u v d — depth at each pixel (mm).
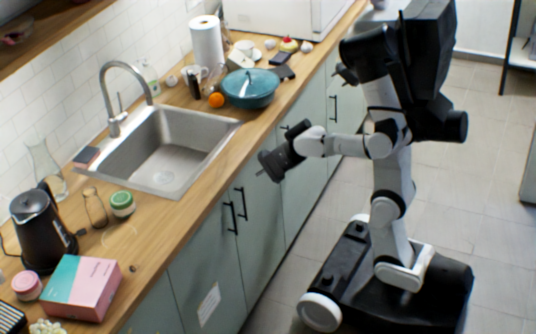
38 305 1668
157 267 1750
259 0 2725
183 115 2381
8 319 1575
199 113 2361
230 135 2229
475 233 2962
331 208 3194
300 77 2517
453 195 3192
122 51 2341
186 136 2438
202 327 2164
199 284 2065
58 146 2128
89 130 2267
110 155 2212
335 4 2778
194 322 2093
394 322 2397
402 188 2195
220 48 2536
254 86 2309
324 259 2918
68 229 1906
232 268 2296
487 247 2882
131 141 2311
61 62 2047
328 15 2723
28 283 1657
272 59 2602
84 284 1623
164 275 1829
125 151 2288
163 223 1894
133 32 2377
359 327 2535
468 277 2340
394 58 1680
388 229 2349
